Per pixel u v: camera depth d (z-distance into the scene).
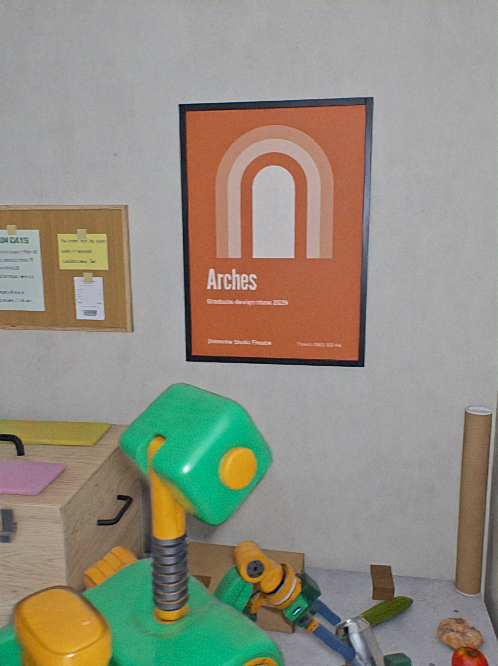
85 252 1.590
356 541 1.636
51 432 1.510
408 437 1.559
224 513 0.703
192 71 1.473
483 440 1.452
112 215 1.561
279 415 1.604
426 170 1.431
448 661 1.312
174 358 1.620
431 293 1.482
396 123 1.422
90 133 1.542
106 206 1.552
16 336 1.682
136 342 1.629
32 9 1.507
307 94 1.441
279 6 1.415
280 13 1.418
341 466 1.603
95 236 1.577
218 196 1.508
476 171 1.415
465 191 1.426
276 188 1.482
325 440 1.597
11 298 1.648
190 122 1.485
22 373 1.701
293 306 1.530
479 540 1.502
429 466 1.565
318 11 1.404
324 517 1.638
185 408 0.736
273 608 1.391
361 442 1.582
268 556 1.584
